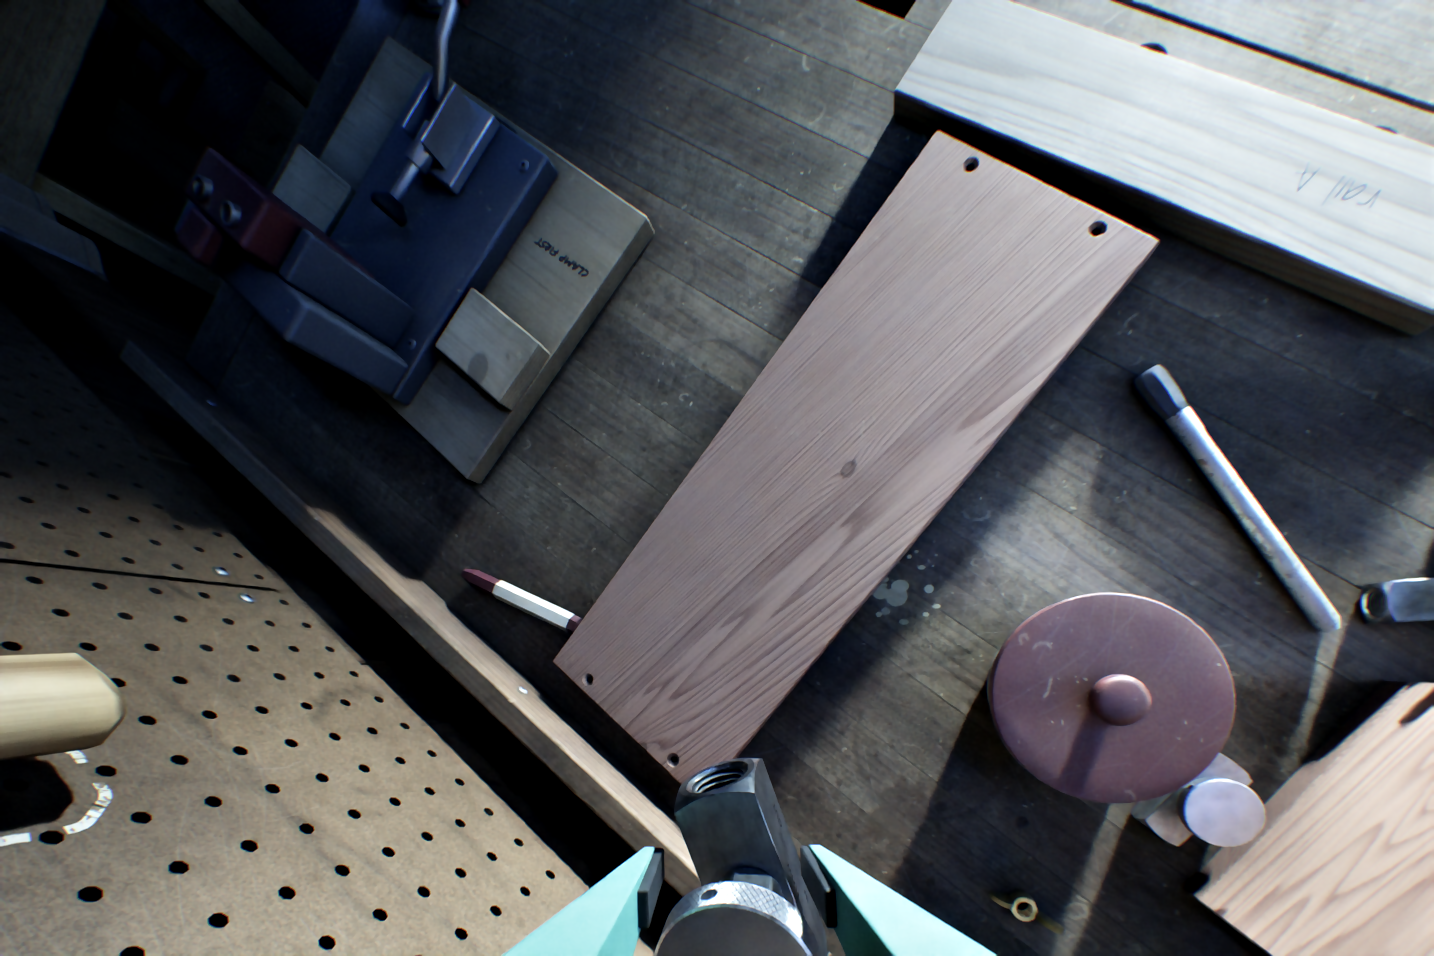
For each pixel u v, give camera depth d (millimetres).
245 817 249
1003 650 296
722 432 396
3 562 292
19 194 643
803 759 392
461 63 491
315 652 380
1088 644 284
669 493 426
